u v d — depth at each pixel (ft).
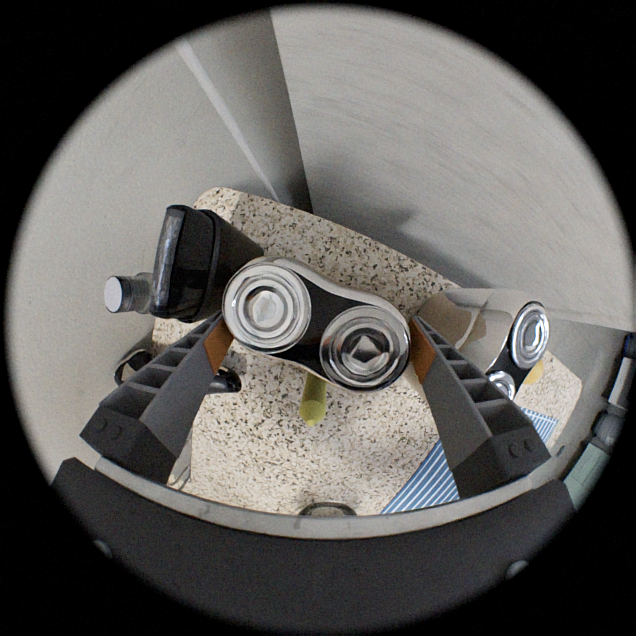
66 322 0.316
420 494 0.749
